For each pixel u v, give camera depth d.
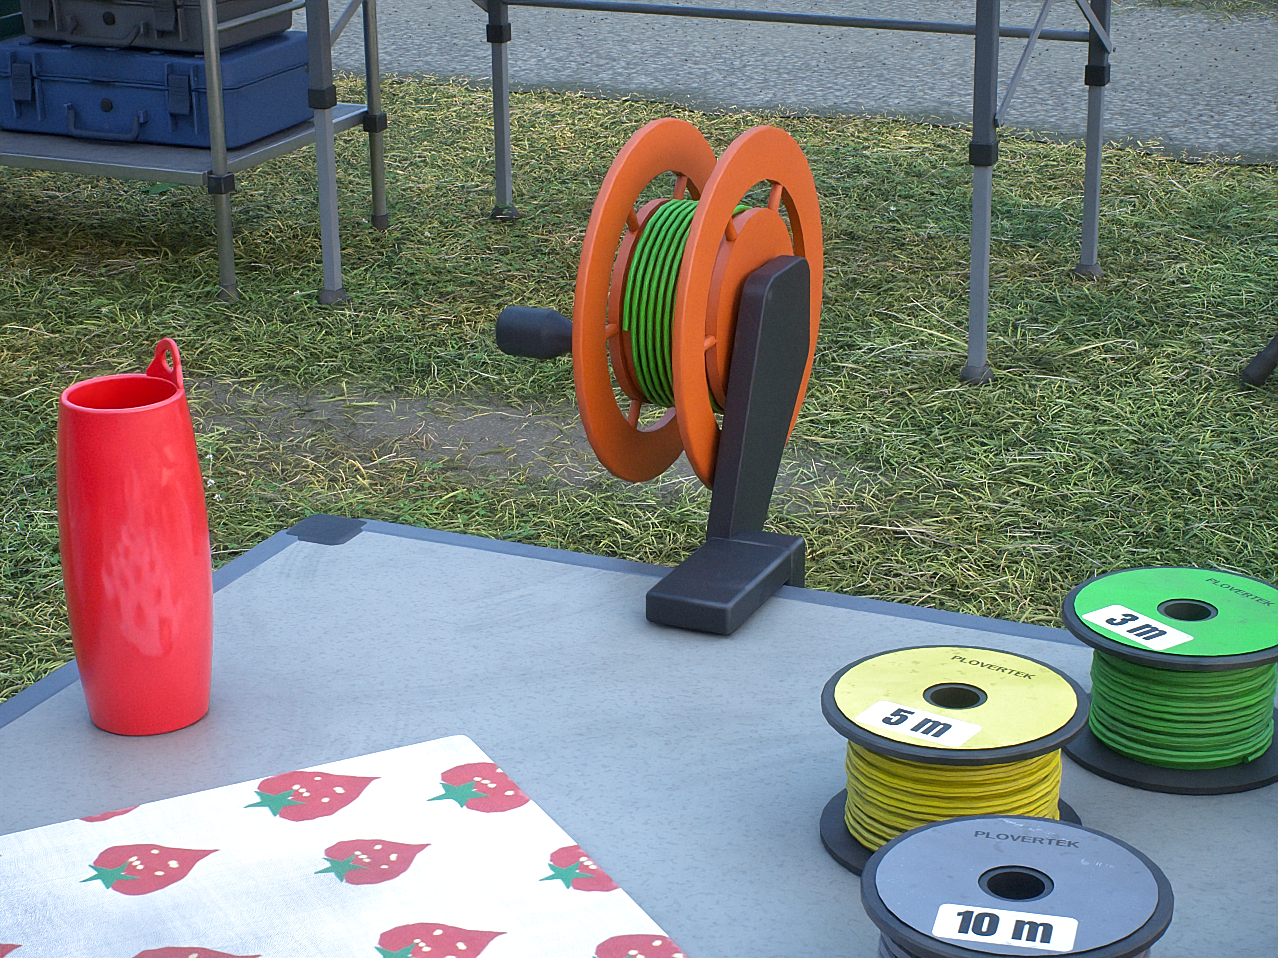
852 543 2.800
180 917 0.649
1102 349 3.486
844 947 0.633
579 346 0.848
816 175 4.490
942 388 3.359
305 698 0.775
